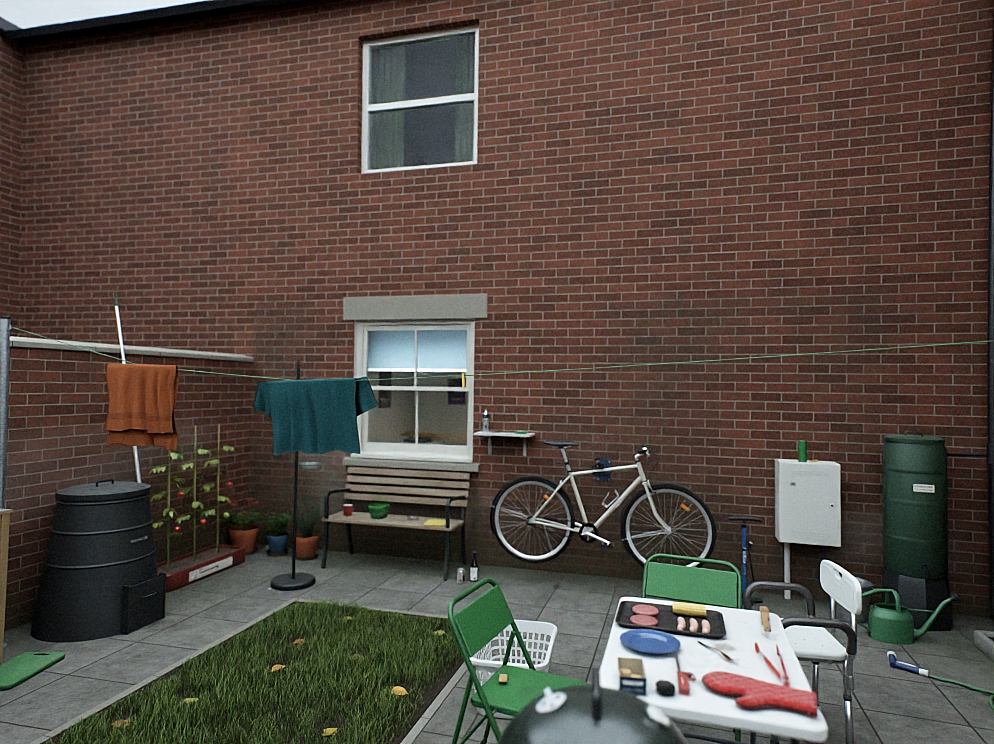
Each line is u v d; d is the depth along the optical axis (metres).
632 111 5.459
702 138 5.297
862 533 4.911
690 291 5.293
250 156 6.504
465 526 5.785
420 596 4.855
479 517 5.751
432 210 5.945
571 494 5.526
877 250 4.927
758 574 5.103
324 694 3.247
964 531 4.735
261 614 4.456
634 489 5.381
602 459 5.460
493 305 5.760
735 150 5.224
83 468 4.667
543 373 5.619
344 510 5.711
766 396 5.115
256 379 6.428
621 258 5.455
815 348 5.027
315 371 6.247
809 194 5.066
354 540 6.087
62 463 4.514
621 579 5.362
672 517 5.291
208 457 5.866
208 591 4.940
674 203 5.345
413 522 5.476
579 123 5.582
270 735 2.909
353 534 6.092
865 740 3.004
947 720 3.216
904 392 4.856
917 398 4.832
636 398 5.393
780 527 4.863
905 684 3.585
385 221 6.075
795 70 5.117
